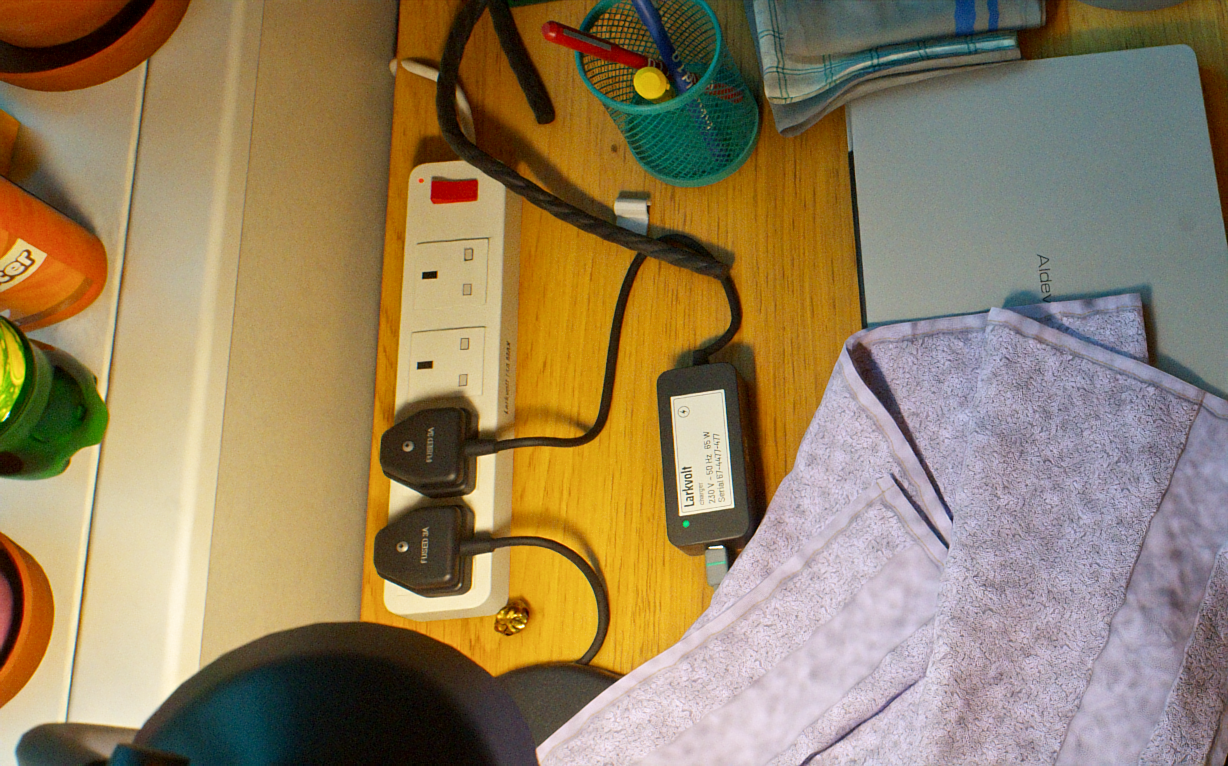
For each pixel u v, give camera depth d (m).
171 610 0.620
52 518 0.631
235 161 0.693
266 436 0.779
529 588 0.806
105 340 0.657
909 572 0.775
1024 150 0.866
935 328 0.826
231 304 0.679
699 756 0.755
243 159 0.700
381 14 0.961
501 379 0.821
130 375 0.651
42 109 0.692
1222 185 0.882
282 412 0.797
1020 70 0.882
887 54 0.892
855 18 0.890
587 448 0.831
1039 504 0.786
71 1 0.661
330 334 0.857
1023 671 0.757
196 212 0.676
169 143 0.687
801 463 0.811
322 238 0.858
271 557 0.774
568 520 0.818
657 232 0.872
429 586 0.757
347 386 0.872
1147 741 0.742
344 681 0.417
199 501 0.641
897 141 0.867
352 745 0.401
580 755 0.744
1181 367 0.824
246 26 0.713
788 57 0.893
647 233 0.872
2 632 0.596
